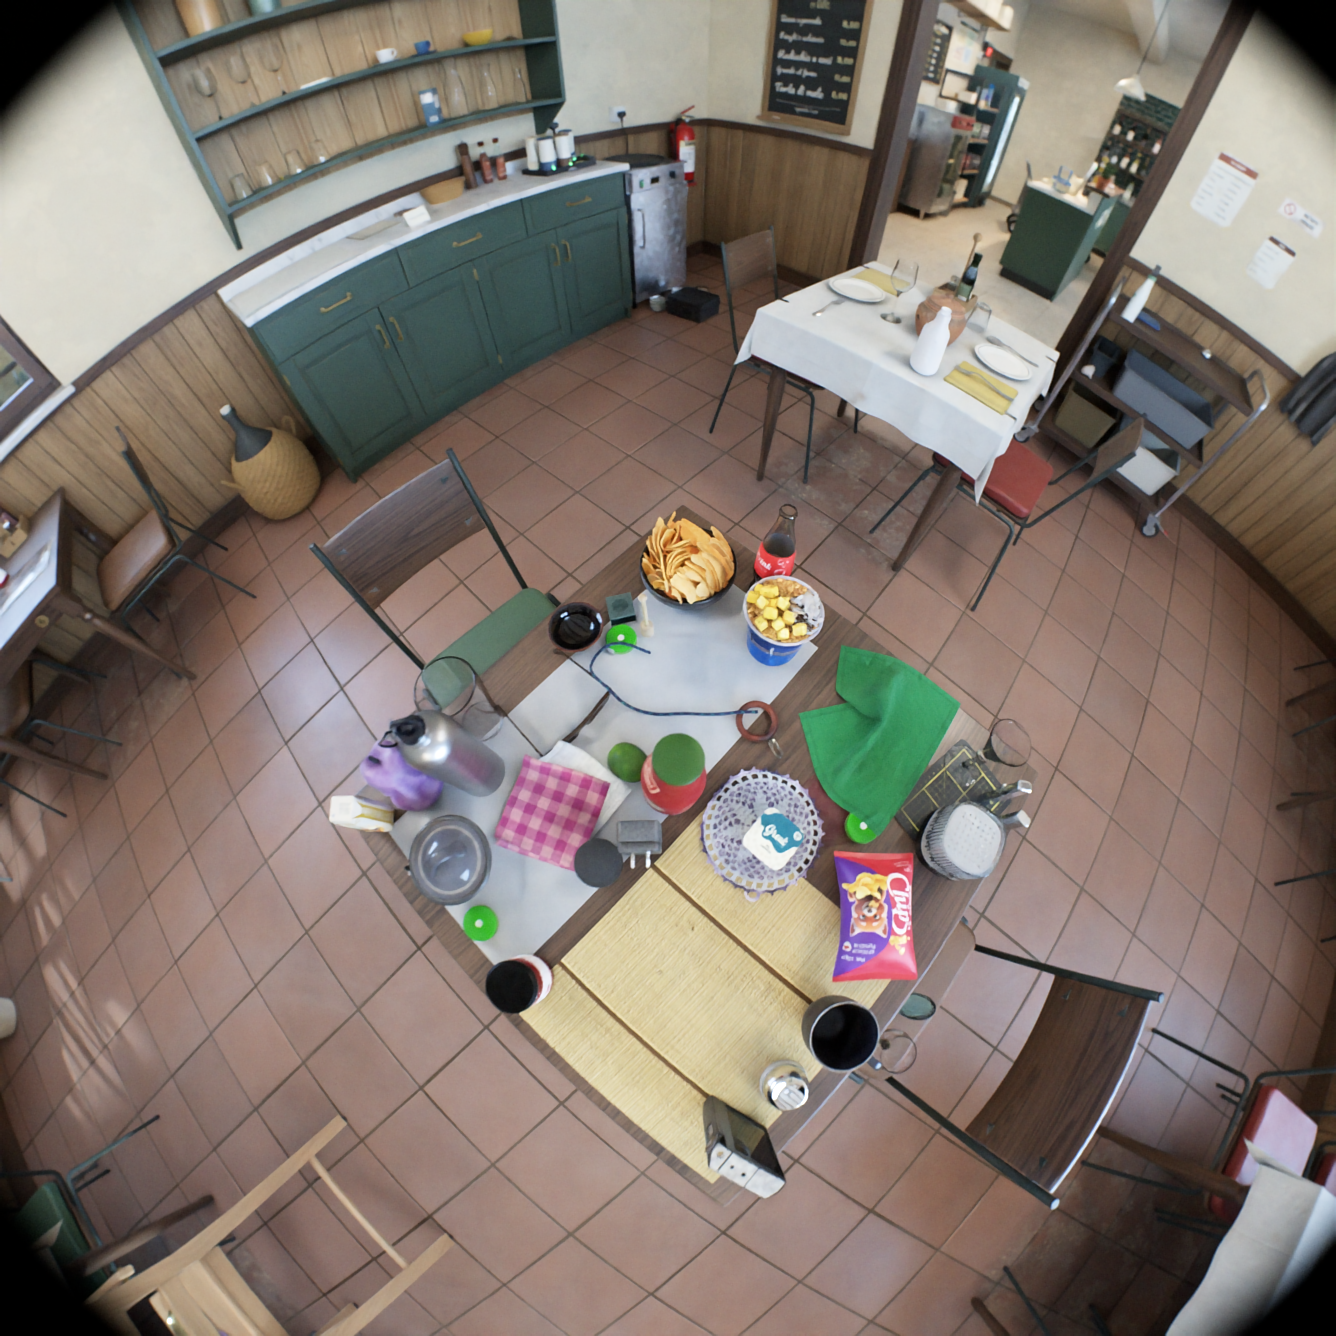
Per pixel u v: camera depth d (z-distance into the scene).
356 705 1.505
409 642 1.612
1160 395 1.478
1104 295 1.613
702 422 2.105
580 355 2.382
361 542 0.847
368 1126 0.934
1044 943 1.173
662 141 2.144
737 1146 0.383
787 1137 0.464
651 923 0.589
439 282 1.613
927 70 2.787
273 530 1.872
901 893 0.538
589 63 1.505
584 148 1.902
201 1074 0.916
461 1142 0.943
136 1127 0.770
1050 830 1.326
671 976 0.560
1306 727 1.440
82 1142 0.674
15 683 1.018
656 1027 0.530
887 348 1.182
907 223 3.859
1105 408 1.914
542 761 0.663
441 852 0.541
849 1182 0.903
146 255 0.917
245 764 1.396
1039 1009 1.084
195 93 0.649
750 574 0.825
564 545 1.789
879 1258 0.782
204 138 0.786
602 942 0.577
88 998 0.941
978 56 2.941
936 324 0.995
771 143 2.108
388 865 0.611
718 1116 0.432
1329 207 0.603
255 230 1.176
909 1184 0.886
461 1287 0.724
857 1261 0.784
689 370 2.304
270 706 1.494
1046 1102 0.472
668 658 0.755
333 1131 0.865
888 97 1.527
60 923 1.040
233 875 1.225
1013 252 3.097
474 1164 0.916
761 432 2.081
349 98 1.032
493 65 1.266
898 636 1.630
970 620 1.663
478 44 1.078
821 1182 0.909
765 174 2.306
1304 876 1.032
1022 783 0.559
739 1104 0.485
